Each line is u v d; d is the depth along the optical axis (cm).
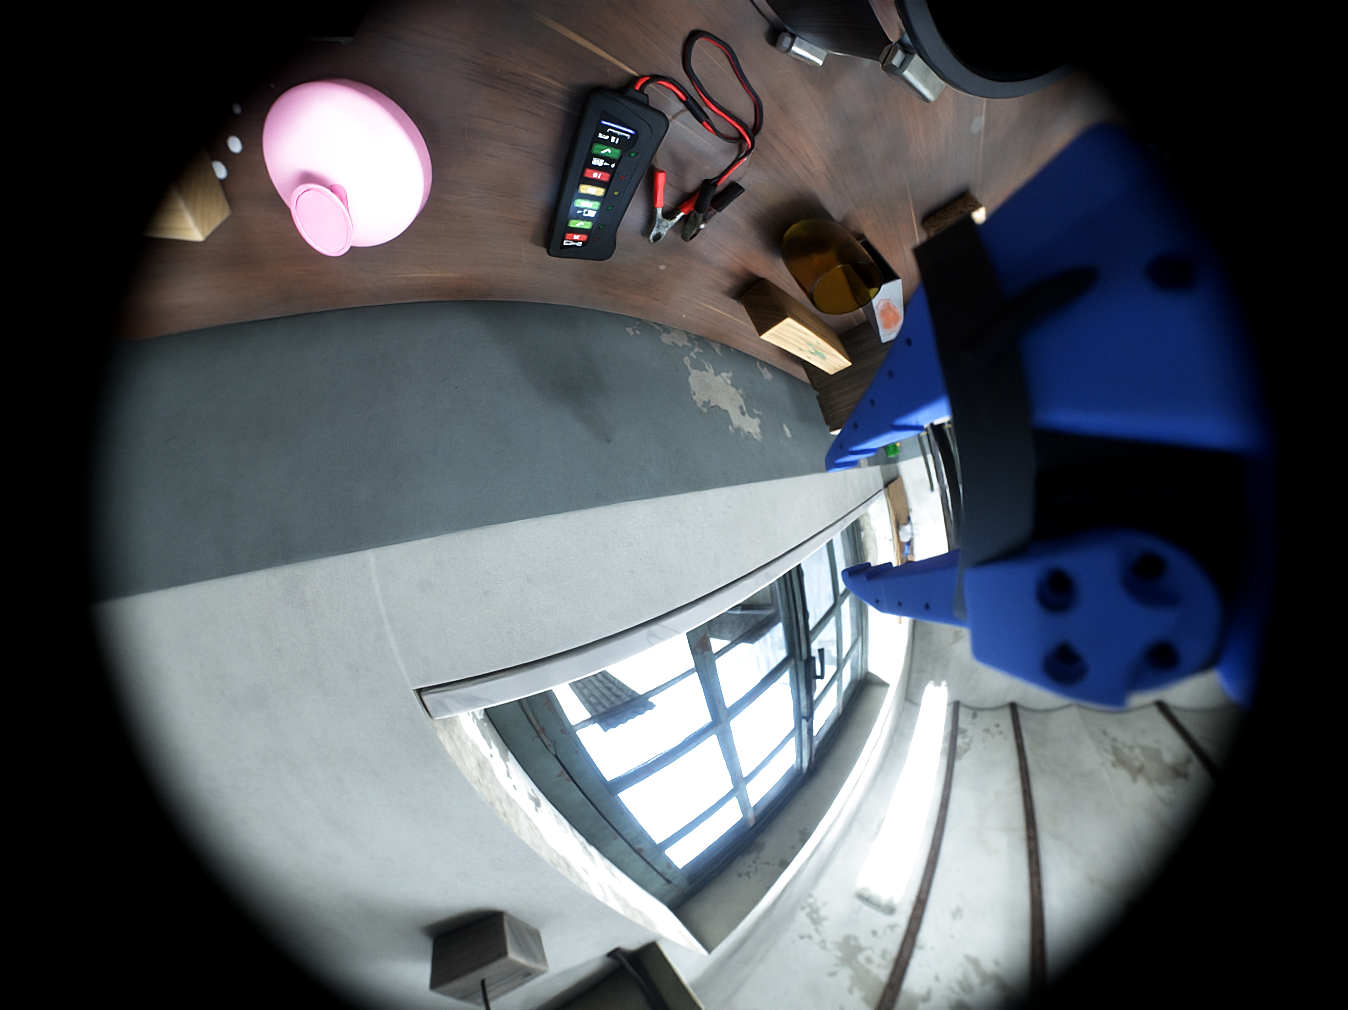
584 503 19.7
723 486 29.3
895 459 164.3
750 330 32.7
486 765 11.9
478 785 8.6
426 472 12.3
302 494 5.4
